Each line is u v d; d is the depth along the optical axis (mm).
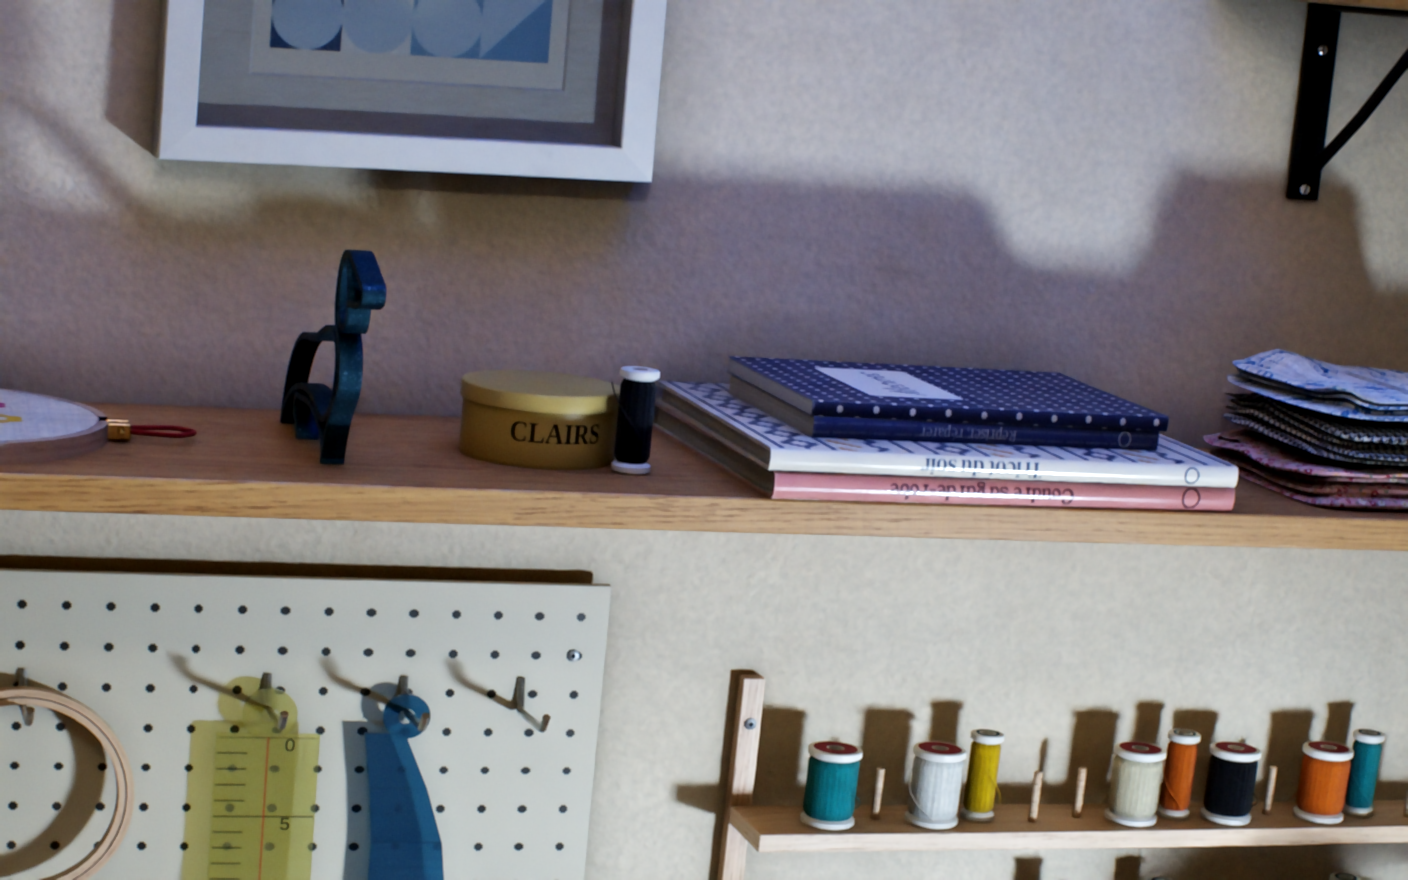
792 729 1727
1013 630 1758
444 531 1636
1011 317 1713
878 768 1705
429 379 1614
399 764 1638
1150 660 1792
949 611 1742
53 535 1569
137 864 1604
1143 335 1742
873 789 1752
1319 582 1817
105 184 1537
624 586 1676
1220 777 1760
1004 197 1696
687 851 1724
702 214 1642
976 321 1707
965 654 1752
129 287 1553
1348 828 1781
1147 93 1709
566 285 1627
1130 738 1799
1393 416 1582
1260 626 1811
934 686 1750
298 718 1614
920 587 1733
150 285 1556
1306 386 1614
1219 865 1840
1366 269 1780
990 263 1702
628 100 1582
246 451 1449
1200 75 1718
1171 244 1735
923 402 1513
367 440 1514
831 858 1754
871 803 1754
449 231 1600
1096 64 1696
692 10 1615
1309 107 1739
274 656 1603
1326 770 1776
